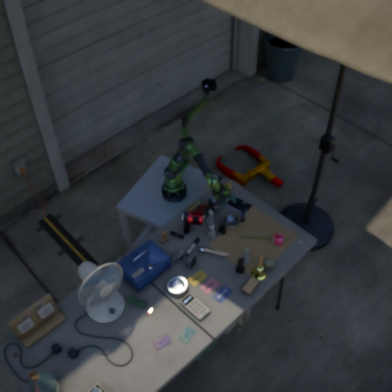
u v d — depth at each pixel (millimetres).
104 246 3585
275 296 3274
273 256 2624
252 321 3140
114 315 2341
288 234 2732
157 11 3981
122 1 3646
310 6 1722
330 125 2891
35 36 3232
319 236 3565
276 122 4627
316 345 3002
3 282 3342
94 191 3989
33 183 3708
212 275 2542
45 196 3921
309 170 4154
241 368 2903
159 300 2434
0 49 2853
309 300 3245
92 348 2238
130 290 2476
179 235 2703
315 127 4576
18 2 2718
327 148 2995
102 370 2158
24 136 3391
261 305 3226
